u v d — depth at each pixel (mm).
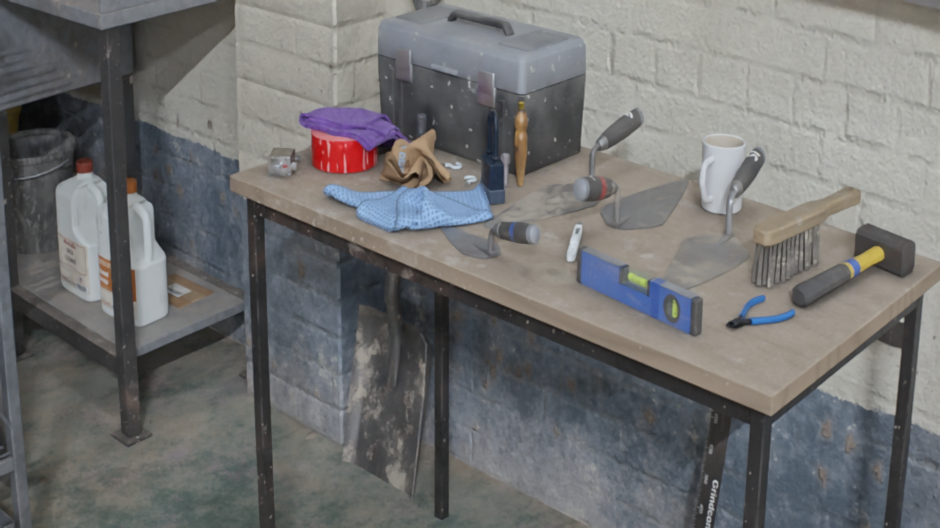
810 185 2691
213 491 3362
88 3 3364
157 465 3459
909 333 2359
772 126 2727
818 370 2017
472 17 2800
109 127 3355
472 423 3461
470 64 2701
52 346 4026
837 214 2661
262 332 2741
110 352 3551
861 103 2582
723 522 2985
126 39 4057
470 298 2316
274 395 3714
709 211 2526
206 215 4070
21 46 3785
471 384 3438
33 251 4100
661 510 3098
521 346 3300
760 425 1966
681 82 2856
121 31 4038
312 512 3293
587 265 2223
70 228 3799
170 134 4125
